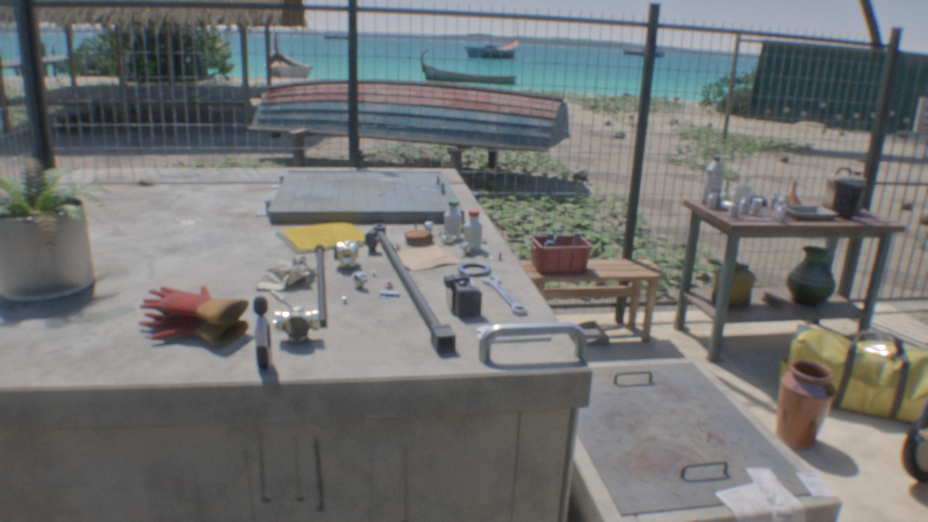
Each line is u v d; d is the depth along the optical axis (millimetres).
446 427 1453
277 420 1348
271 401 1331
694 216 3739
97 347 1415
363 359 1428
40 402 1252
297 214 2380
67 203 1793
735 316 3571
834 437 2903
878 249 3561
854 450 2806
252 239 2196
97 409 1276
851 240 4154
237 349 1443
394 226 2413
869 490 2539
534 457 1518
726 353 3695
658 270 3728
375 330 1569
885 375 2992
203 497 1413
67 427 1278
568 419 1500
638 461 1967
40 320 1527
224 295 1729
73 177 2983
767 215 3508
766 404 3170
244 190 2850
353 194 2648
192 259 1984
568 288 3845
